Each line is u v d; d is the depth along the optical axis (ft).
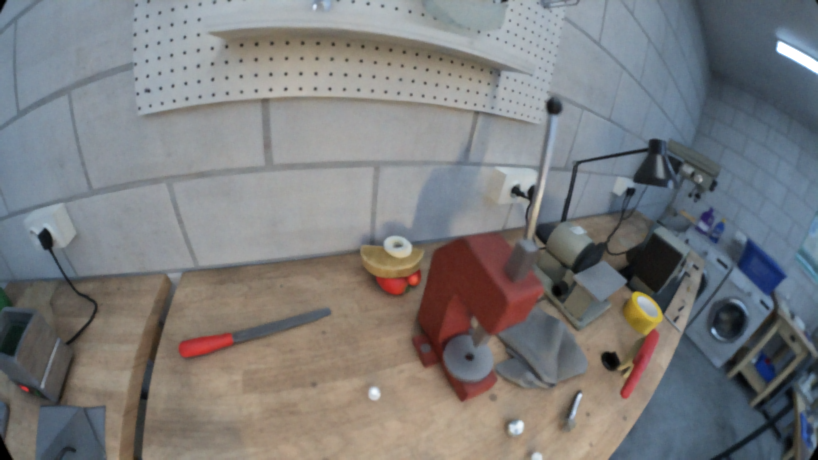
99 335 0.748
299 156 1.456
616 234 3.093
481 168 2.073
